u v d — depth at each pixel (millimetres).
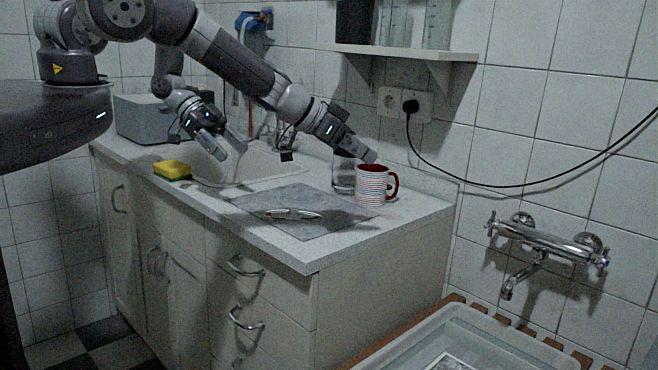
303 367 951
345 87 1417
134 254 1620
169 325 1500
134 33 584
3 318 896
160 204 1348
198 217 1176
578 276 1008
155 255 1487
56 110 636
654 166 862
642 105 856
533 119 1014
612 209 931
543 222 1043
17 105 610
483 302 1204
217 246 1129
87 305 1931
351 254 929
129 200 1545
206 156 1684
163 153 1562
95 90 789
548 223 1035
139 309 1708
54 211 1731
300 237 932
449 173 1169
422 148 1250
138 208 1495
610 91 891
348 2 1158
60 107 647
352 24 1174
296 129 806
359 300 1000
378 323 1088
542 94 989
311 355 935
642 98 854
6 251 1651
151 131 1577
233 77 708
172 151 1584
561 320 1056
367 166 1169
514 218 1073
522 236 1000
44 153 616
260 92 738
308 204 1116
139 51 1786
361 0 1154
